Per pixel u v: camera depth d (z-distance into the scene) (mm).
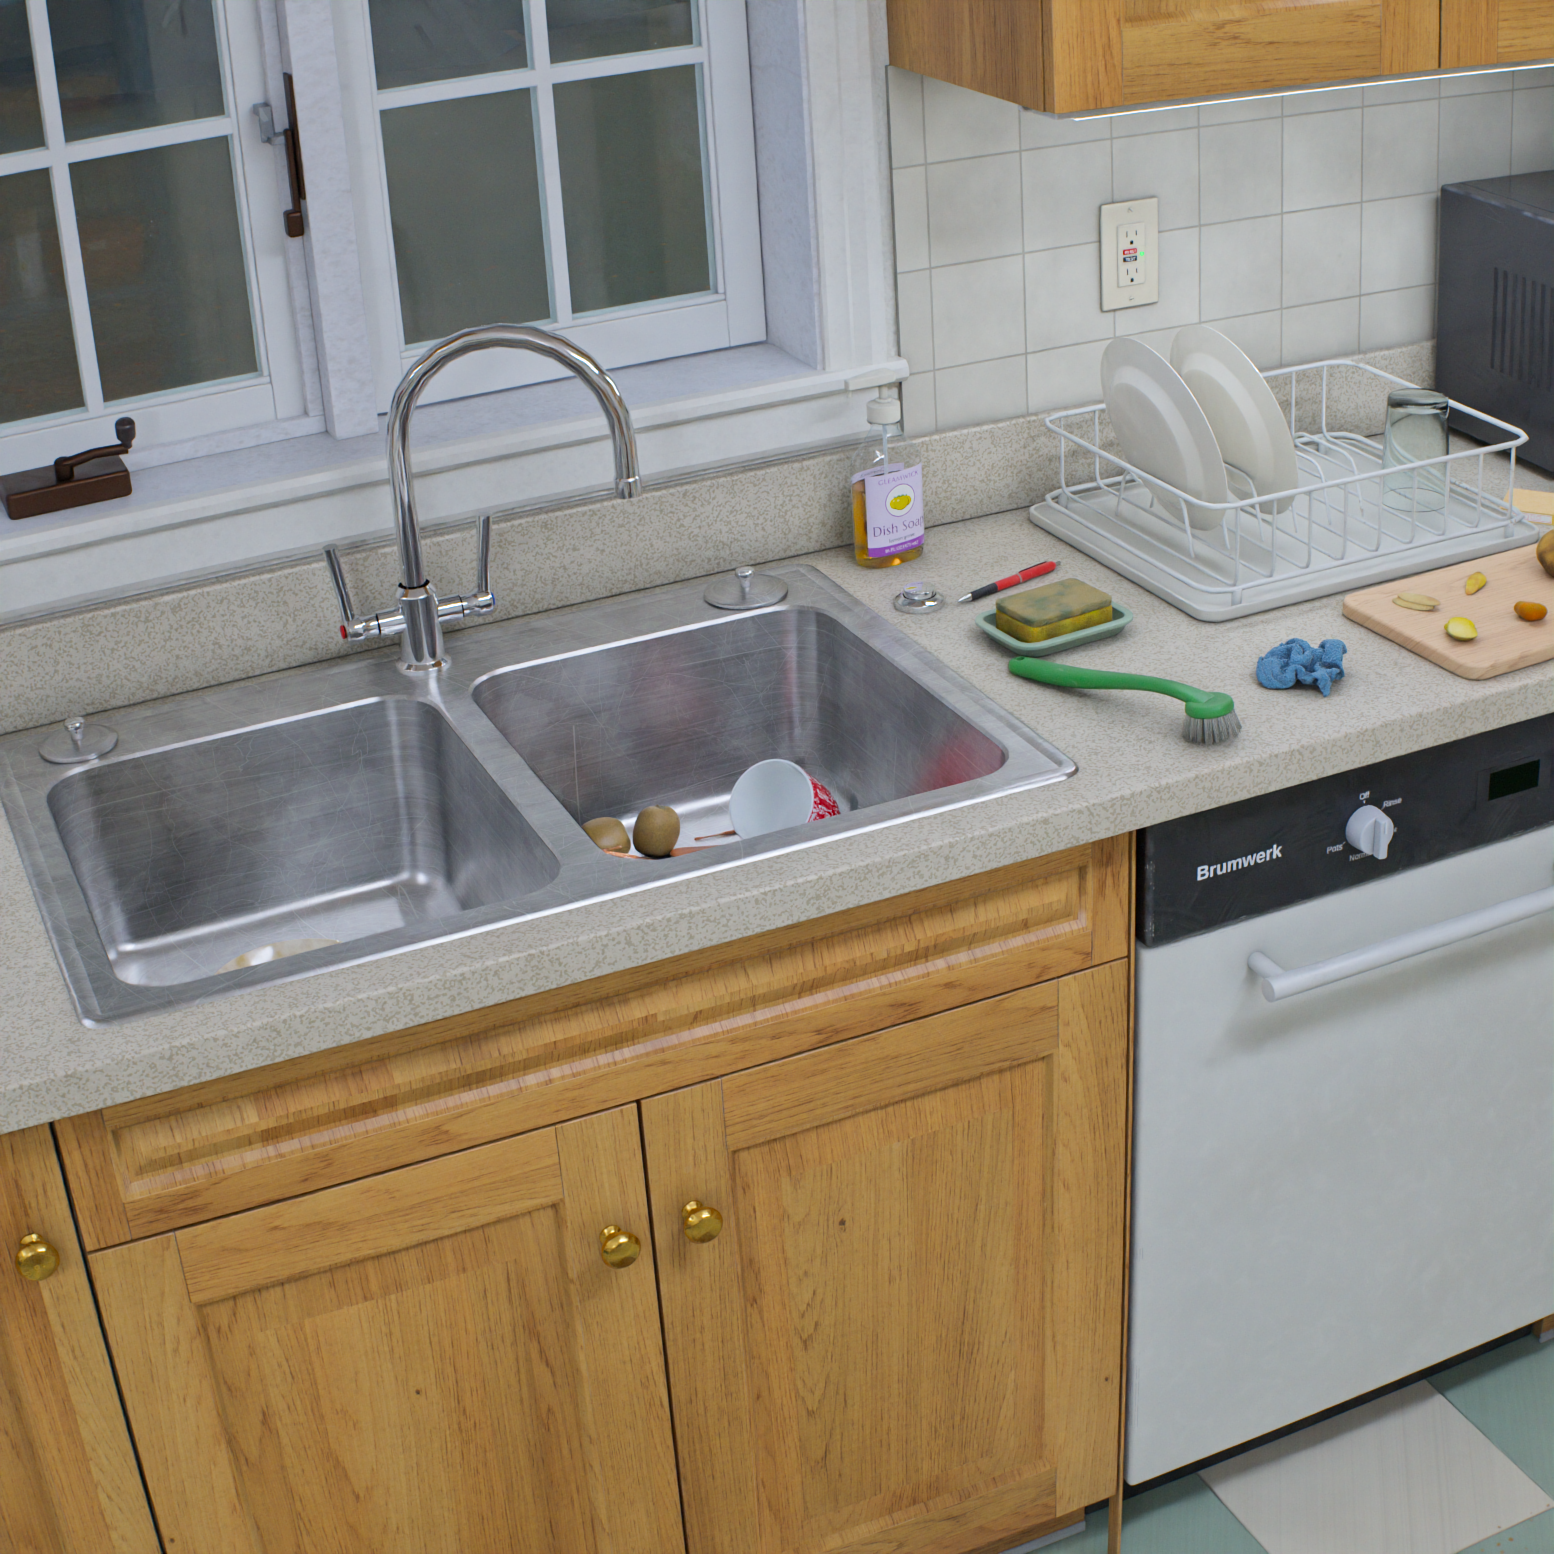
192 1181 1849
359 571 2343
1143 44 2121
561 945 1854
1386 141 2647
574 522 2416
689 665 2394
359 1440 2009
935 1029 2087
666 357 2544
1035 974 2108
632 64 2406
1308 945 2220
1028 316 2548
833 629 2391
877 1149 2113
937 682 2230
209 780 2233
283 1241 1902
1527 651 2188
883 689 2309
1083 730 2129
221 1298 1902
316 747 2265
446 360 2189
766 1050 2022
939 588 2436
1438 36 2244
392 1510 2053
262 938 2269
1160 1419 2393
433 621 2303
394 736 2290
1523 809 2263
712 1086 2013
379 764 2296
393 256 2384
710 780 2445
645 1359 2098
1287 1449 2608
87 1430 1895
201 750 2220
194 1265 1877
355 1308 1956
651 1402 2120
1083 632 2273
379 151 2336
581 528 2422
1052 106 2114
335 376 2348
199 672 2314
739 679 2421
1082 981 2133
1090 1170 2226
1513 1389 2661
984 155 2455
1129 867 2111
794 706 2449
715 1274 2093
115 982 1831
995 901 2068
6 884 1988
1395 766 2172
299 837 2287
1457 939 2214
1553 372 2566
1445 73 2294
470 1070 1913
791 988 2012
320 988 1812
